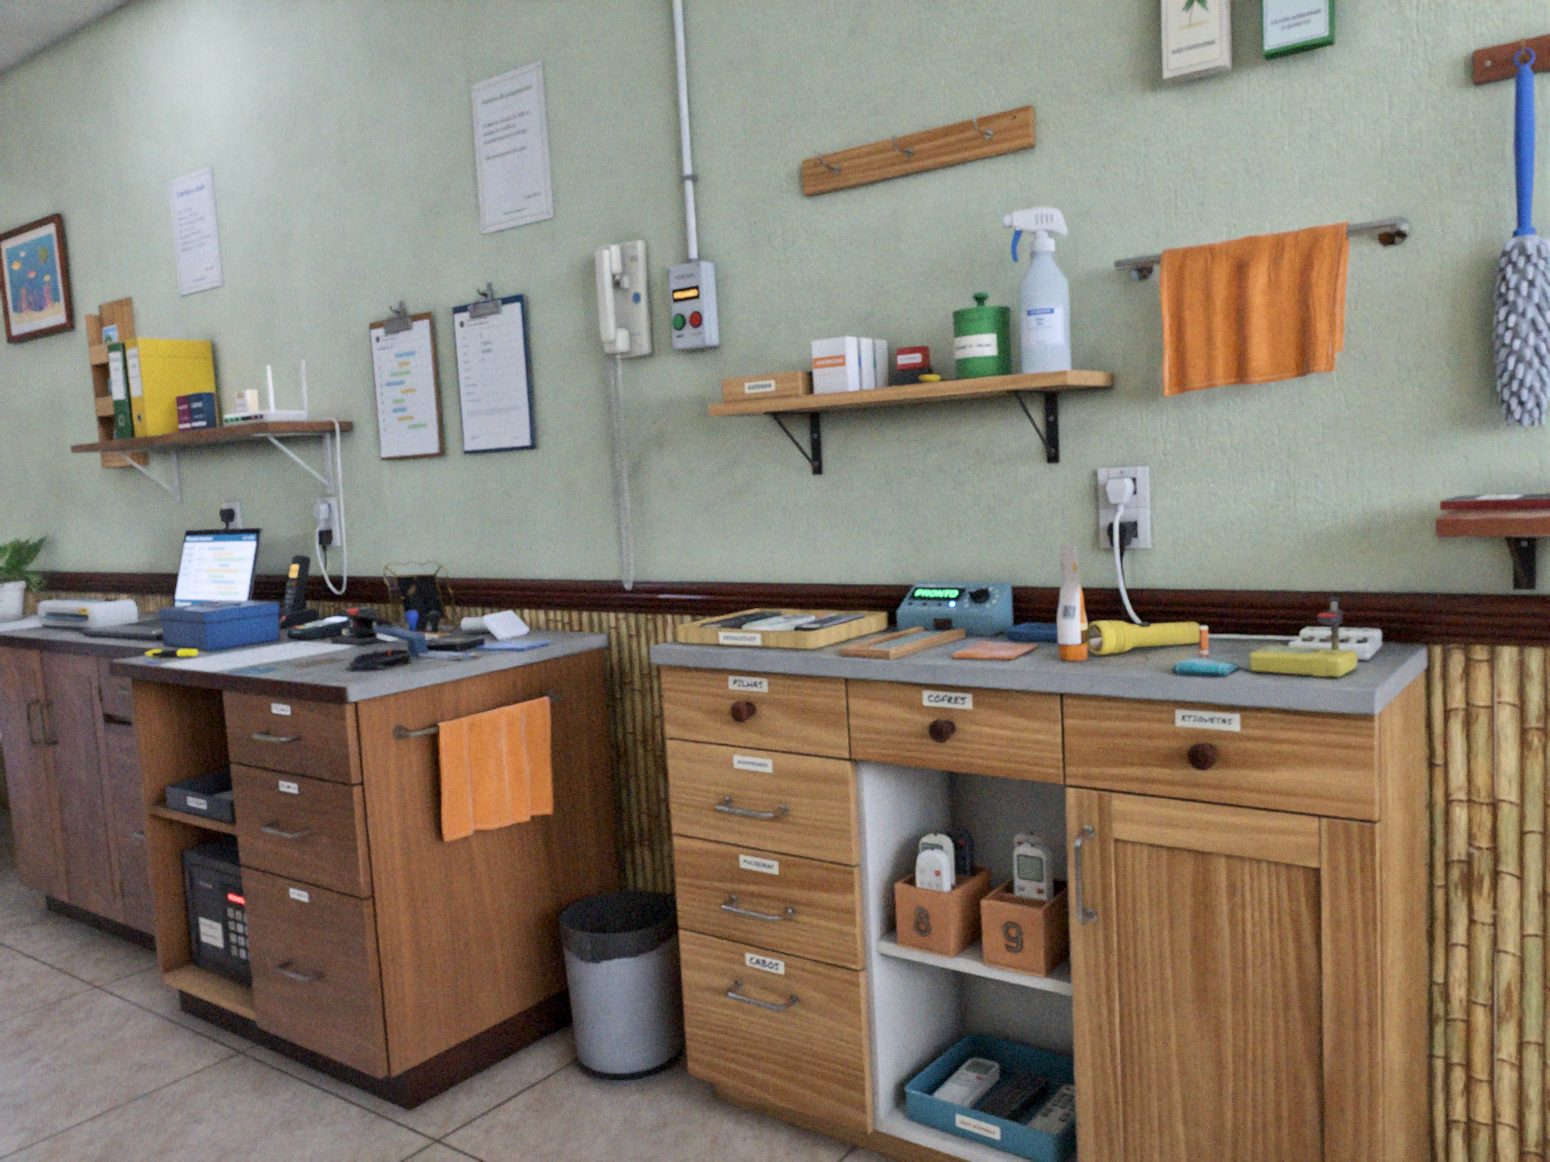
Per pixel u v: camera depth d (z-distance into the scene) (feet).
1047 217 5.684
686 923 6.596
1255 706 4.605
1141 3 5.651
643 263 7.584
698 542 7.625
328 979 6.972
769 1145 6.395
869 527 6.858
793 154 6.886
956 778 6.568
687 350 7.507
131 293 11.470
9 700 10.308
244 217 10.214
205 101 10.370
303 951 7.099
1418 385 5.145
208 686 7.362
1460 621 5.090
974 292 6.315
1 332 13.226
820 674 5.797
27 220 12.571
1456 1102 5.354
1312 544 5.467
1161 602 5.834
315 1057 7.498
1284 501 5.518
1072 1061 6.207
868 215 6.640
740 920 6.361
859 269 6.712
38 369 12.796
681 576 7.741
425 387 8.973
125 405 10.417
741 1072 6.476
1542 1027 5.122
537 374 8.321
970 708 5.405
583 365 8.051
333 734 6.667
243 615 8.495
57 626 10.556
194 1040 8.021
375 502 9.568
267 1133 6.803
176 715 8.384
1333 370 5.123
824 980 6.071
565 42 7.829
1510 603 4.972
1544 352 4.711
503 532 8.707
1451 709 5.194
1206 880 4.878
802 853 6.065
